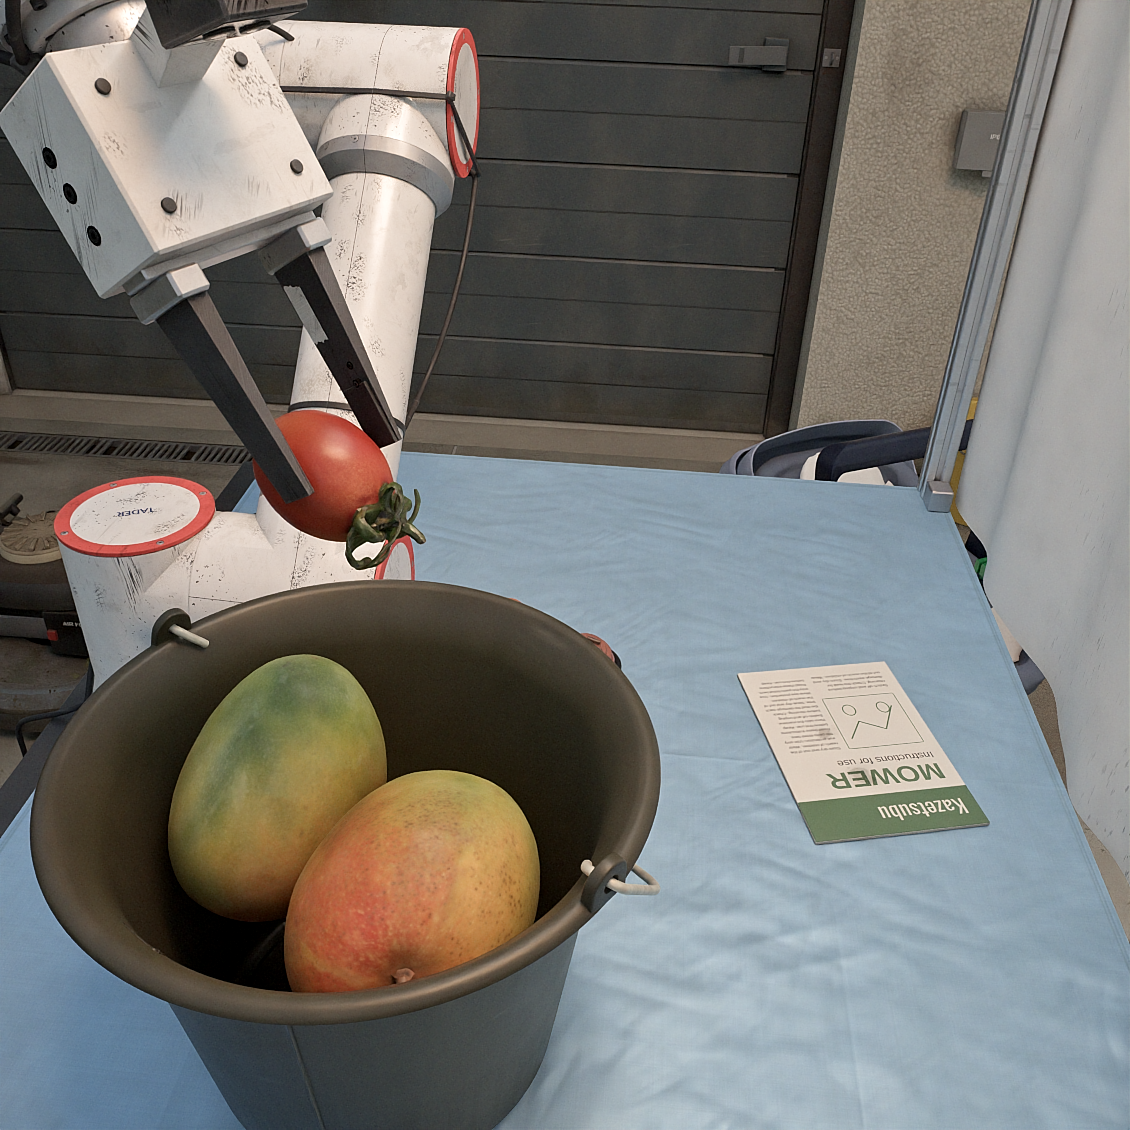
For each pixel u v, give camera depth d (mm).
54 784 532
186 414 3107
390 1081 522
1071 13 1011
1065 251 1003
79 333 3081
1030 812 860
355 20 2566
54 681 1902
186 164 424
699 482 1314
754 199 2723
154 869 611
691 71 2569
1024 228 1107
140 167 409
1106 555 888
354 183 831
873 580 1141
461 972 447
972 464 1234
